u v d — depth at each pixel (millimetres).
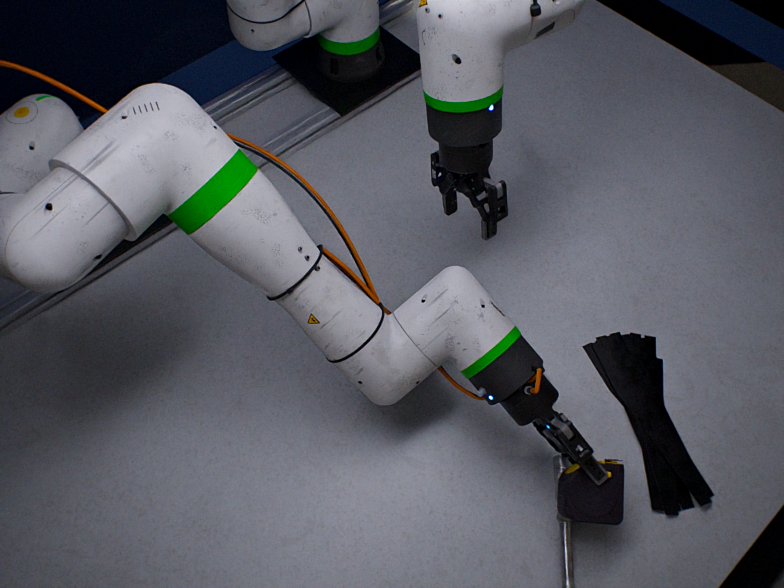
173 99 742
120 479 998
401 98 1428
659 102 1419
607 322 1136
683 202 1274
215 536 954
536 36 805
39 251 652
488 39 747
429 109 832
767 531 1335
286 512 971
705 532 953
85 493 986
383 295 1167
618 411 1051
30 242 648
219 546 946
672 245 1221
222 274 1192
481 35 740
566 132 1373
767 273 1187
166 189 737
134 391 1073
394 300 1161
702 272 1189
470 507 974
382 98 1429
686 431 1033
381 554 940
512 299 1161
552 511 970
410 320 893
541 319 1140
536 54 1503
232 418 1048
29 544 948
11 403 1063
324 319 852
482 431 1035
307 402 1062
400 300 1161
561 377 1083
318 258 844
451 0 721
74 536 954
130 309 1154
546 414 882
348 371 893
